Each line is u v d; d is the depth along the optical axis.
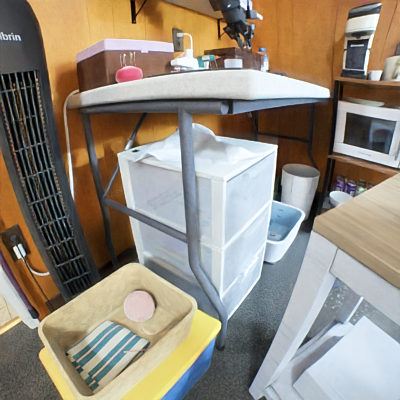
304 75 1.162
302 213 1.059
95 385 0.329
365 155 0.838
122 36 0.678
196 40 0.966
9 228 0.567
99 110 0.522
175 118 1.027
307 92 0.492
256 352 0.622
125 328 0.457
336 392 0.302
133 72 0.464
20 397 0.479
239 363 0.594
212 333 0.464
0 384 0.505
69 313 0.417
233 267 0.704
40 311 0.704
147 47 0.538
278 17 1.072
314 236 0.227
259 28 1.178
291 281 0.877
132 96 0.412
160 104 0.393
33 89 0.387
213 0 0.595
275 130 1.451
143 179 0.981
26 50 0.312
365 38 0.731
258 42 1.233
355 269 0.183
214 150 0.562
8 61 0.300
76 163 0.716
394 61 0.647
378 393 0.293
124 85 0.414
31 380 0.517
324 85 1.113
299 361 0.447
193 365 0.443
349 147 0.877
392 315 0.149
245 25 0.644
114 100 0.453
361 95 0.996
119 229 0.946
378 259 0.156
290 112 1.331
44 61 0.354
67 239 0.512
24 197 0.412
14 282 0.565
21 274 0.626
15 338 0.631
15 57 0.304
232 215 1.050
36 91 0.391
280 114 1.380
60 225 0.520
